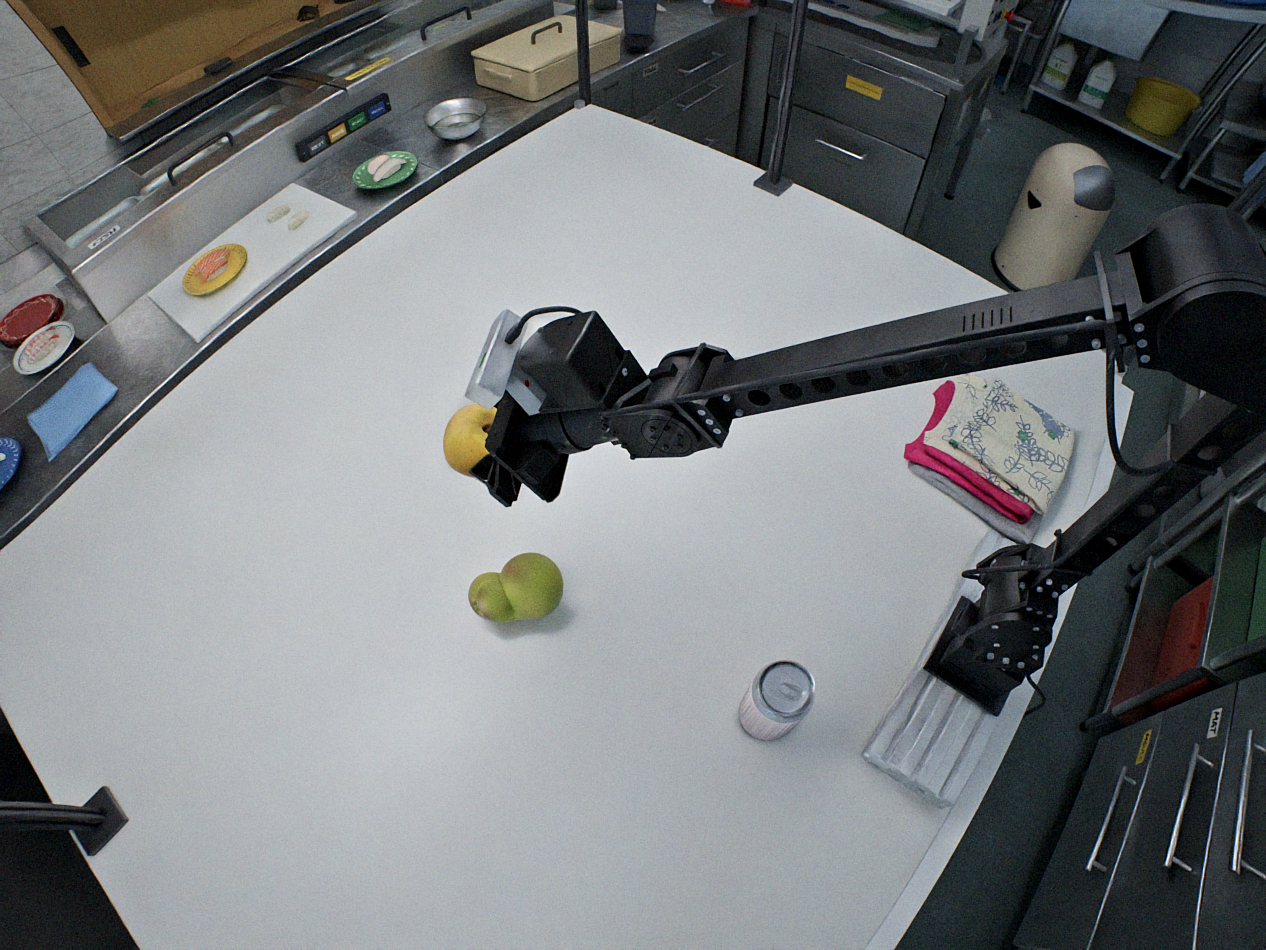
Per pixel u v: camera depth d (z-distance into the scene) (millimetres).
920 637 801
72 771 670
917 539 874
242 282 1168
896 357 380
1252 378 284
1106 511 469
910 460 931
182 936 584
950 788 663
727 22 1902
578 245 1178
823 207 1257
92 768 675
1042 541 871
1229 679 1080
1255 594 1170
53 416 1009
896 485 918
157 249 1171
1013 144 3135
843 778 711
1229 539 1256
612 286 1120
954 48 2005
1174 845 867
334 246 1246
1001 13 1727
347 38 1567
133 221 1098
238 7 1413
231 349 1054
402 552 858
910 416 983
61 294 1211
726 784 711
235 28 1441
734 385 464
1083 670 1633
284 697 748
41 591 802
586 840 677
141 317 1152
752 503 902
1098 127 3409
